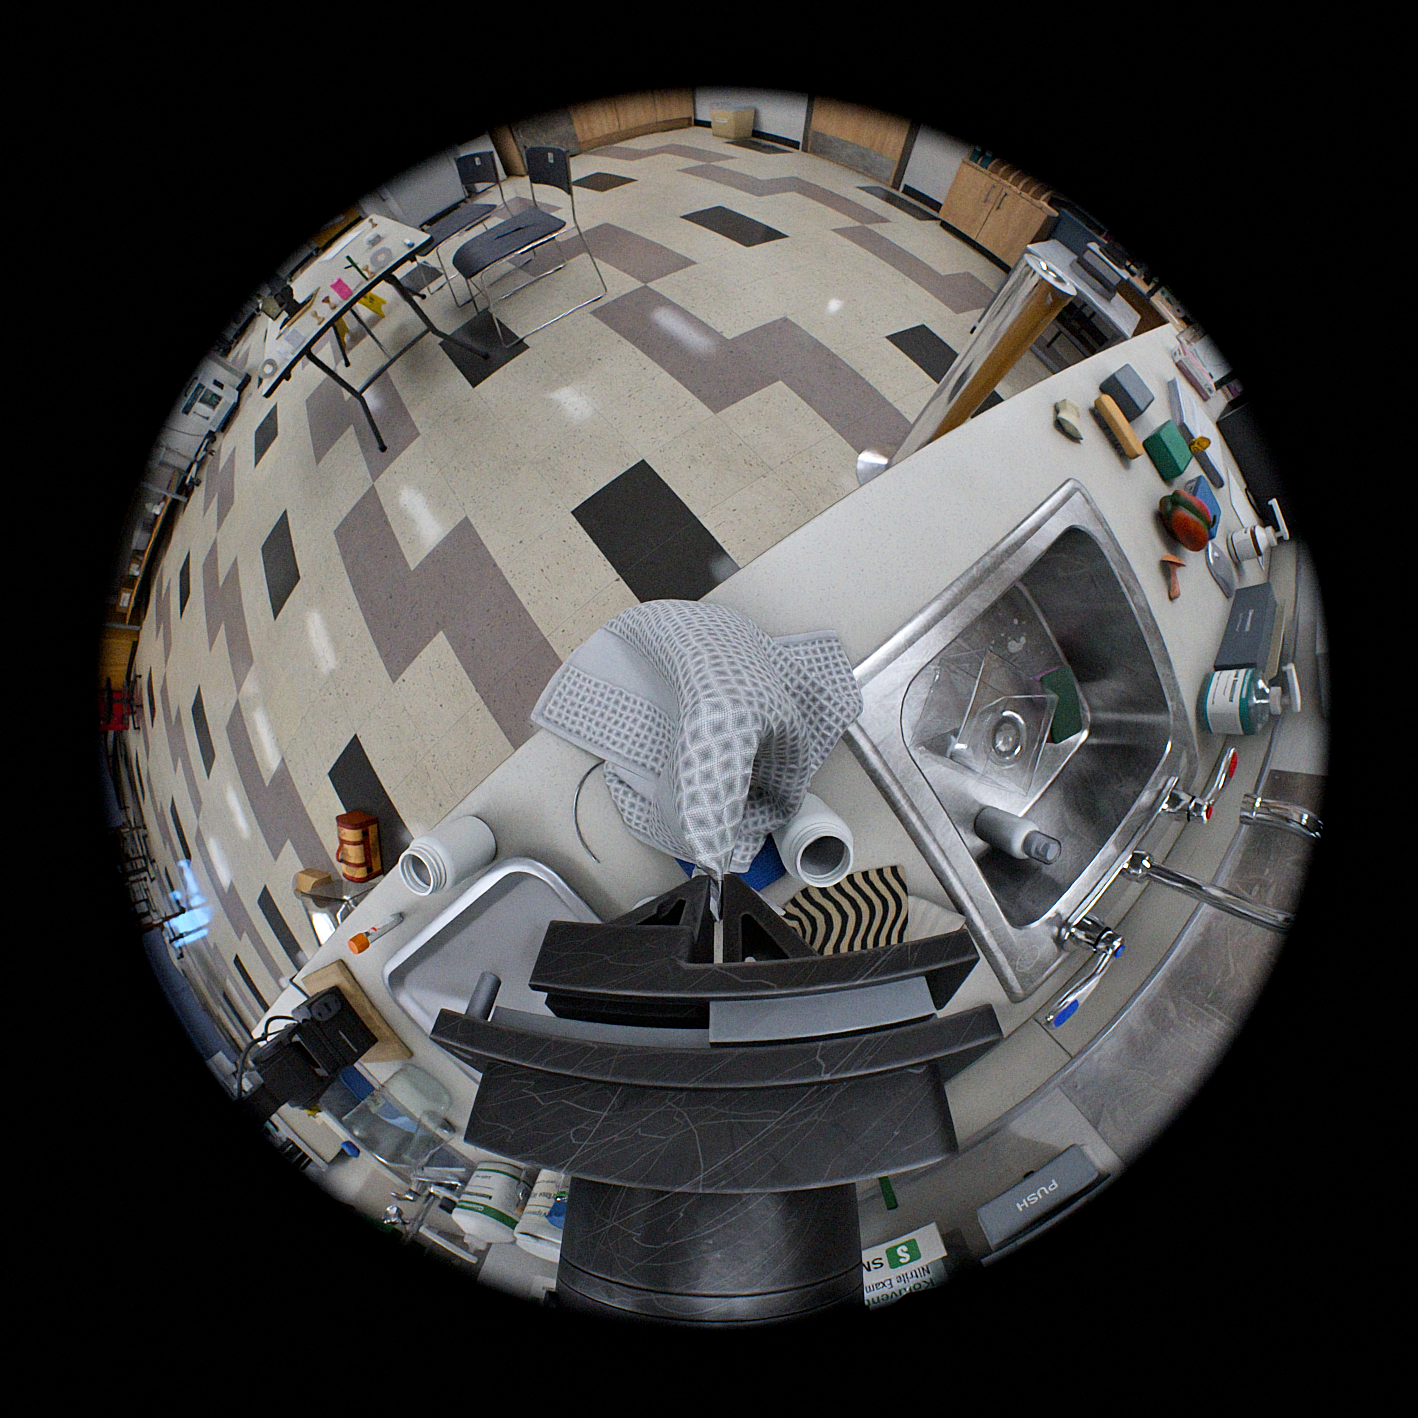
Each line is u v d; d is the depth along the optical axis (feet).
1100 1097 0.500
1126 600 0.992
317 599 4.073
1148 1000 0.643
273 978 4.245
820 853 0.936
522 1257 0.651
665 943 0.234
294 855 4.139
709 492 3.948
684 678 0.576
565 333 3.957
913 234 3.786
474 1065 0.182
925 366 3.861
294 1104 0.427
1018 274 1.011
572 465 3.974
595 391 3.959
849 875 1.008
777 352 3.906
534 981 0.206
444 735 4.037
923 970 0.191
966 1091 0.913
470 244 2.502
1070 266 1.751
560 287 3.948
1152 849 0.931
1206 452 0.839
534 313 3.962
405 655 4.040
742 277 3.893
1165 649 0.965
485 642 4.014
